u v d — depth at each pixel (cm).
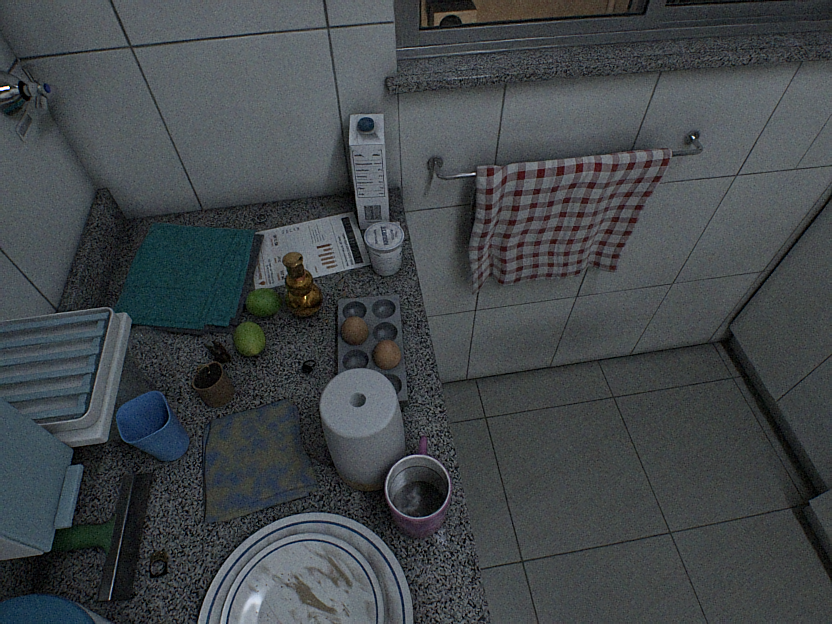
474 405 173.7
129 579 62.1
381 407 57.9
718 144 111.8
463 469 160.5
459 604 61.2
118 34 75.3
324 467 71.4
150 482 69.6
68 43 75.0
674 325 173.1
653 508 152.7
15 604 45.3
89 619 45.0
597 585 140.5
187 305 85.6
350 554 62.7
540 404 173.7
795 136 113.4
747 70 97.8
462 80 87.9
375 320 83.8
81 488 69.6
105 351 53.8
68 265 83.1
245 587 60.6
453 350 162.6
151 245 92.8
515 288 141.9
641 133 106.2
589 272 141.6
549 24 90.7
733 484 156.7
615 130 104.5
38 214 76.7
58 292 79.4
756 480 157.3
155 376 80.2
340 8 77.8
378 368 78.4
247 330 79.7
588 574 142.2
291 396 78.1
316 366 81.2
